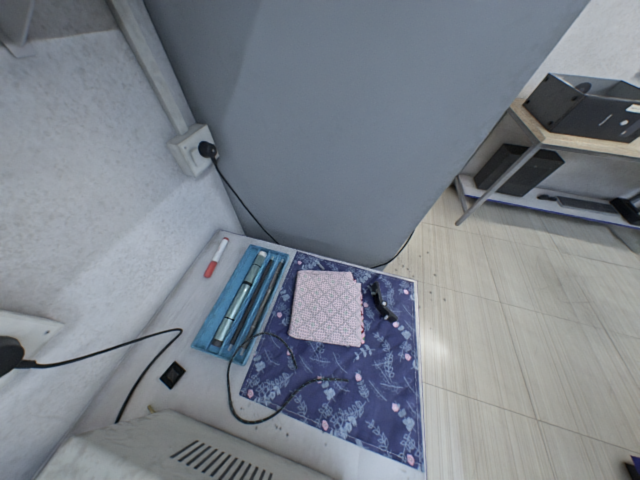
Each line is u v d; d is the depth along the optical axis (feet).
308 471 1.030
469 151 1.138
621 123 3.131
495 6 0.732
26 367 0.803
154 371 1.341
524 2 0.709
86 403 1.231
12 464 0.963
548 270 4.746
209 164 1.606
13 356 0.749
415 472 1.099
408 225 1.732
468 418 3.075
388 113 1.100
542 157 4.701
